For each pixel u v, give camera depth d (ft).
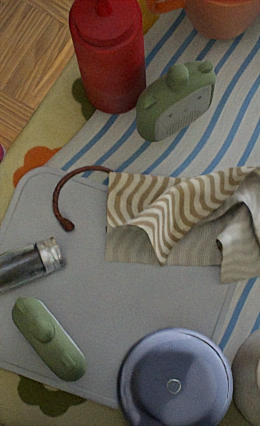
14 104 6.240
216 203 3.027
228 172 3.082
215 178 3.088
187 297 3.048
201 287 3.053
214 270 3.063
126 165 3.143
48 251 3.000
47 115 3.187
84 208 3.114
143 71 2.985
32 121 3.187
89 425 2.984
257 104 3.173
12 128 6.208
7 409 3.000
